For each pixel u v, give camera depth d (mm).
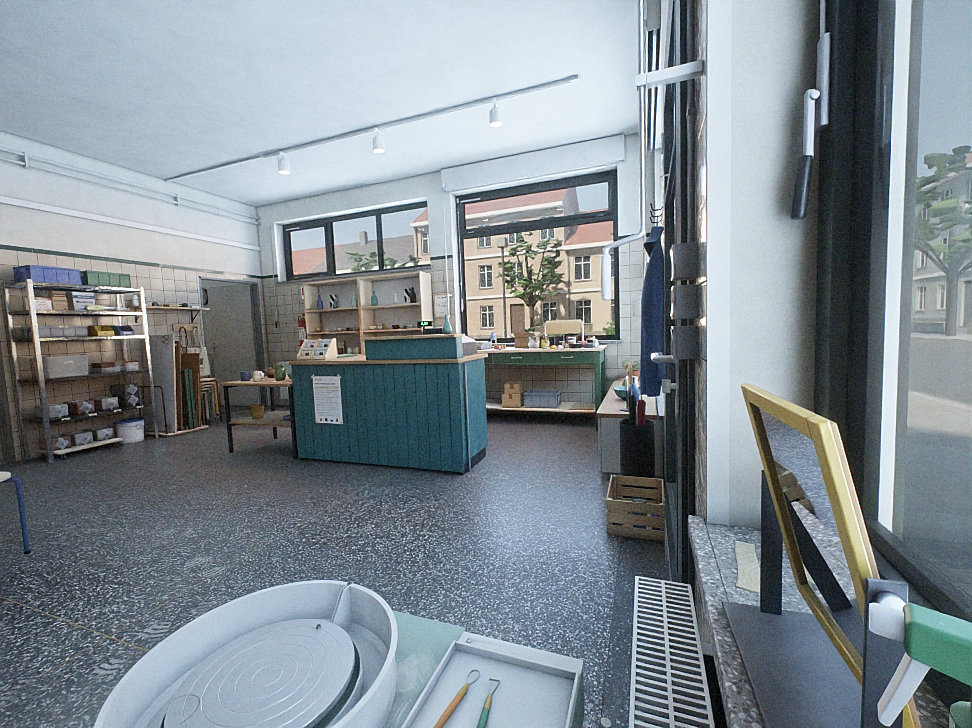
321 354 3813
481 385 3722
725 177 765
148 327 5391
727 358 789
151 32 2929
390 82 3625
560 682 797
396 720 738
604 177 5099
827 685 441
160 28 2895
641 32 834
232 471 3676
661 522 2194
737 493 803
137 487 3365
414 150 5001
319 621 899
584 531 2351
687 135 974
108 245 4997
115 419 5047
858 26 627
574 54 3351
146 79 3448
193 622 859
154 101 3767
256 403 7117
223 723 669
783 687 441
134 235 5253
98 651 1582
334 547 2286
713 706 708
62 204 4606
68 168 4625
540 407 4958
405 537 2366
